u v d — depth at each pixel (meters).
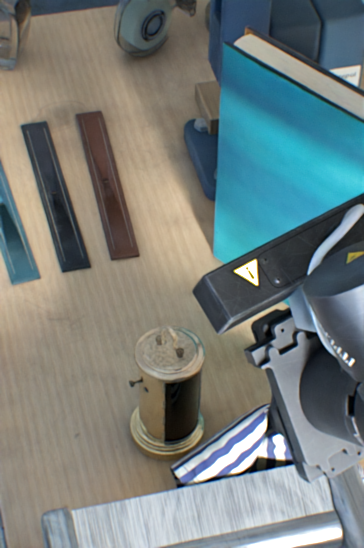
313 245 0.740
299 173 1.032
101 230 1.205
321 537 0.862
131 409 1.069
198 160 1.245
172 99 1.331
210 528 0.859
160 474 1.028
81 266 1.170
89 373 1.093
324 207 1.036
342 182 1.006
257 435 0.869
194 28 1.411
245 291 0.720
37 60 1.368
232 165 1.089
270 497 0.870
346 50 1.174
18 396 1.075
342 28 1.154
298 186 1.042
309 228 0.743
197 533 0.857
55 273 1.167
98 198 1.228
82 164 1.263
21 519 0.997
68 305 1.143
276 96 1.003
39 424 1.057
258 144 1.047
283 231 1.090
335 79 0.990
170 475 1.027
